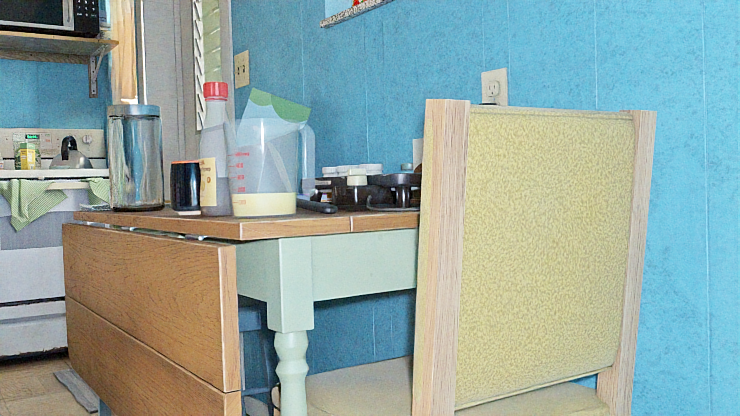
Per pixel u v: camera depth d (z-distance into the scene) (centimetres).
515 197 79.7
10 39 348.9
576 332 88.1
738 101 94.9
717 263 98.4
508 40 130.9
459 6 142.1
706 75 98.6
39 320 324.9
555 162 82.9
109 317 127.9
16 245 317.5
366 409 93.1
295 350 91.1
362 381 104.1
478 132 75.7
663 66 104.2
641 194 91.7
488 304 79.4
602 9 112.9
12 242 316.5
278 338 91.5
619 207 89.7
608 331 91.7
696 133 100.2
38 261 322.5
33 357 336.6
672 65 103.0
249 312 198.6
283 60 209.5
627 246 91.9
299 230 85.9
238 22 236.6
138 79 342.6
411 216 95.6
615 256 90.5
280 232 84.4
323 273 94.6
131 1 352.9
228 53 242.0
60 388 280.8
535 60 125.5
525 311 82.9
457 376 78.3
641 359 109.5
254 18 225.6
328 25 183.5
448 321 75.9
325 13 187.4
